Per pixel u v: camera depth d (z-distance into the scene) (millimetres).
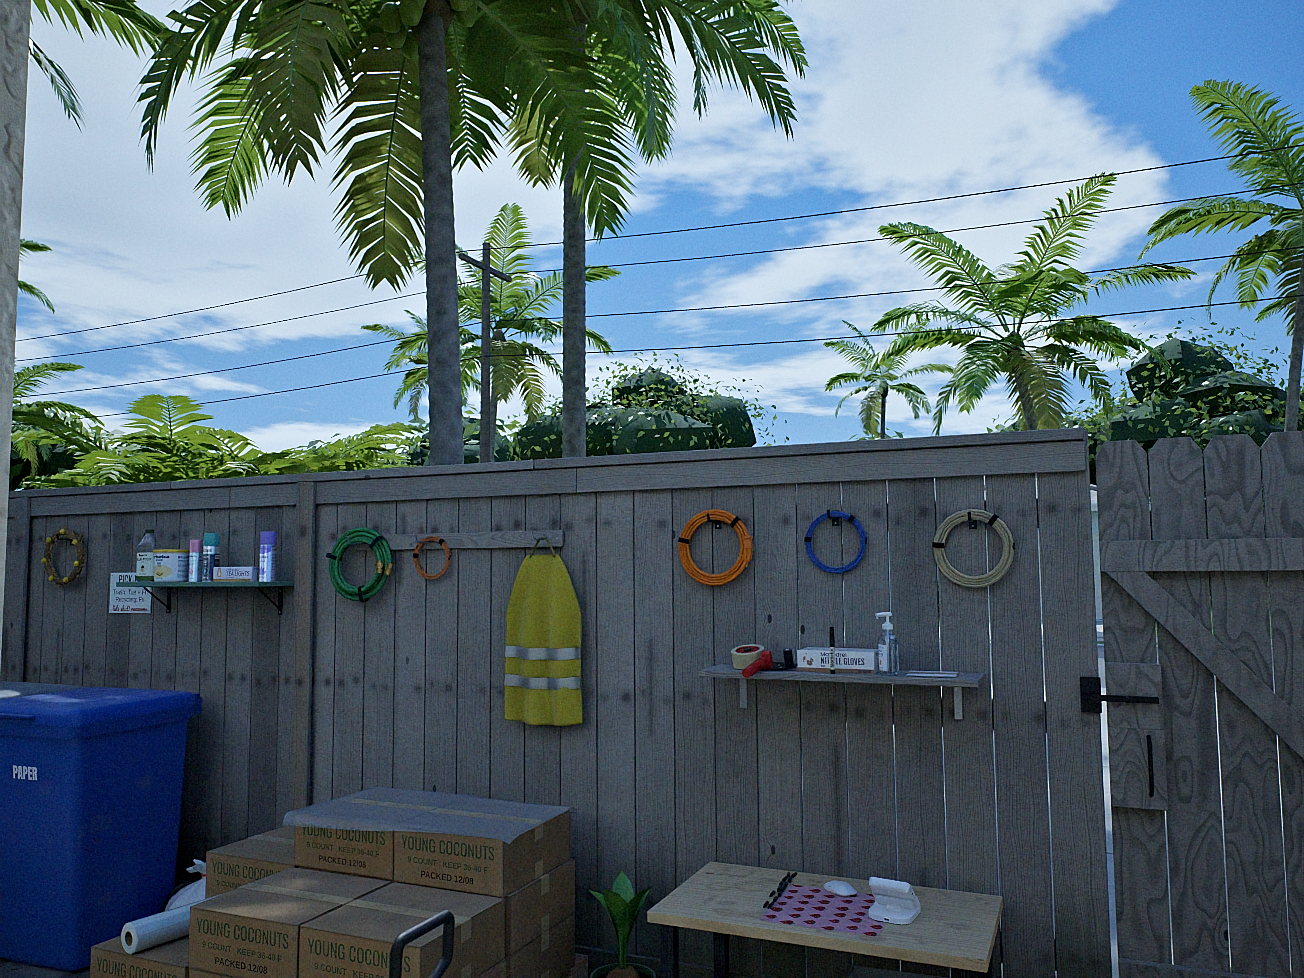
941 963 2405
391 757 3761
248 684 4075
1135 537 2817
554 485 3536
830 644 2936
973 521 2945
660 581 3366
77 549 4468
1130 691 2762
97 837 3572
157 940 2934
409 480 3795
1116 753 2765
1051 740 2839
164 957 2874
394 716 3769
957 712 2940
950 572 2967
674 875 3270
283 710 3990
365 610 3869
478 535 3653
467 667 3652
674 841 3279
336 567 3841
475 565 3670
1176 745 2738
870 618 3071
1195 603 2744
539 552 3564
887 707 3030
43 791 3543
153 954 2897
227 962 2742
